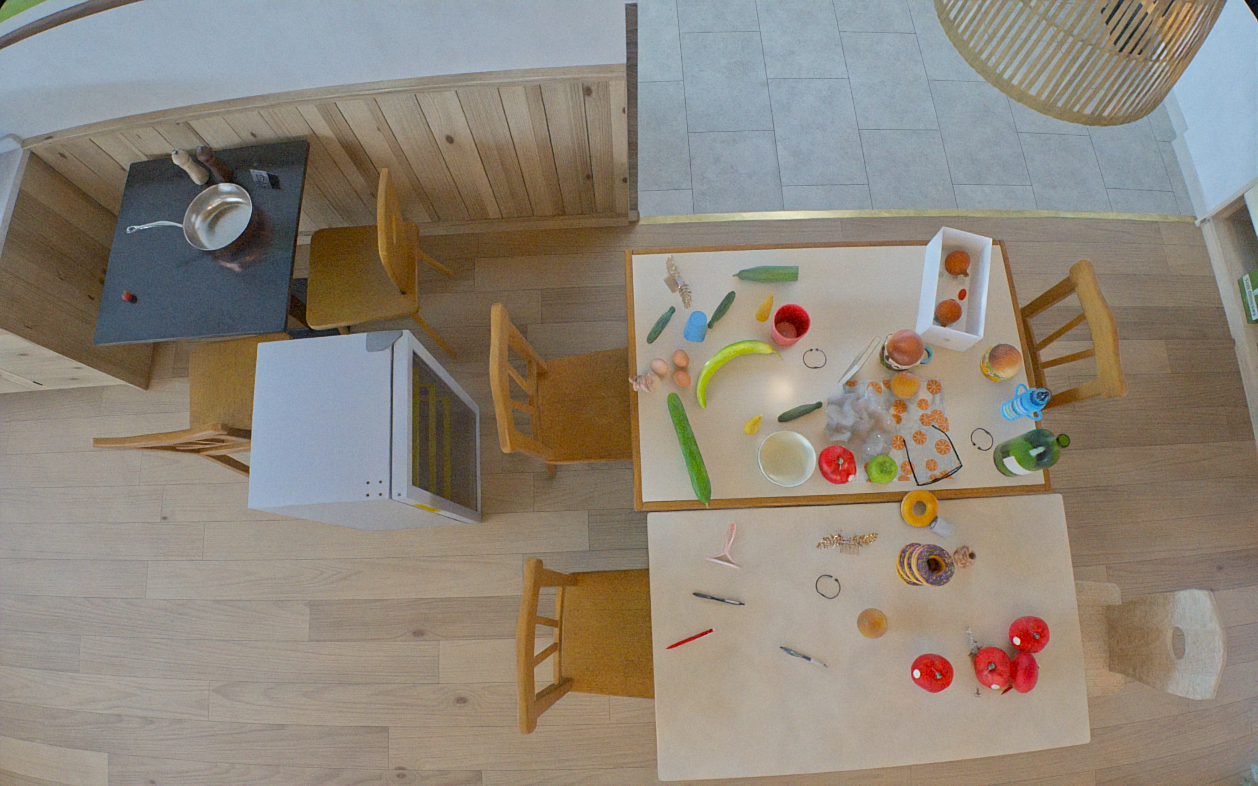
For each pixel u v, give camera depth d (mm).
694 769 1629
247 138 2107
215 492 2579
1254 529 2449
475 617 2451
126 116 1937
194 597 2483
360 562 2505
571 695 2380
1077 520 2483
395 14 1683
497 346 1762
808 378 1845
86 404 2681
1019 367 1761
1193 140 2745
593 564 2487
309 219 2642
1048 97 856
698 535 1764
